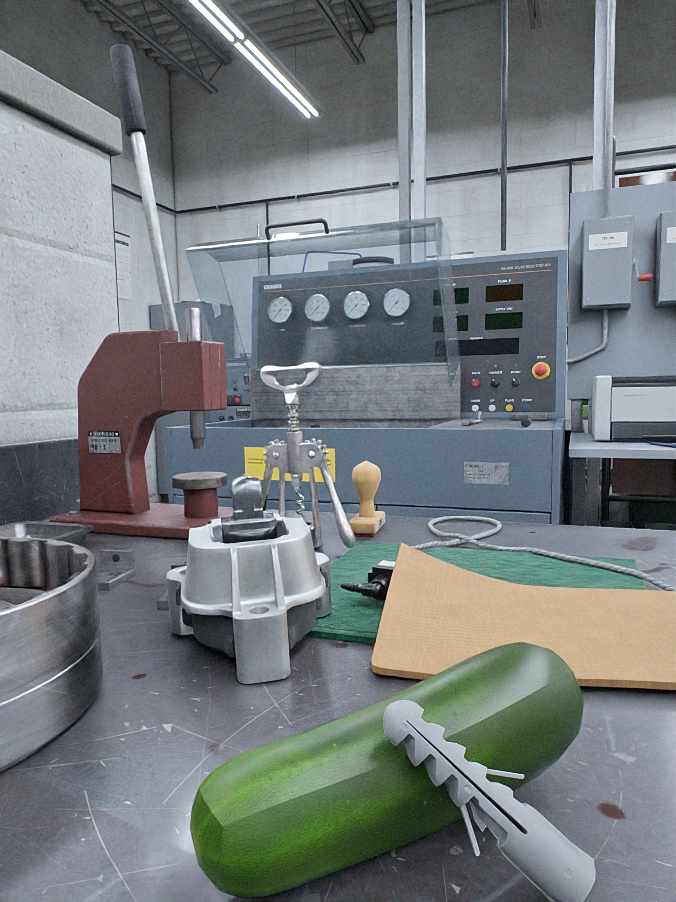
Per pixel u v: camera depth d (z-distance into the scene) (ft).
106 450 2.435
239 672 1.122
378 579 1.464
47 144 2.591
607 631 1.256
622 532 2.211
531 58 16.379
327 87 18.286
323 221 6.385
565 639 1.221
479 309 7.576
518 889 0.655
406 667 1.127
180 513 2.429
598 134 7.390
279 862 0.600
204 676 1.157
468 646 1.200
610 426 6.288
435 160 17.447
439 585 1.446
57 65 15.725
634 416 6.190
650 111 15.581
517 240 16.917
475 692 0.746
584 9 15.859
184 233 20.336
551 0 16.093
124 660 1.232
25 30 14.806
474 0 16.571
